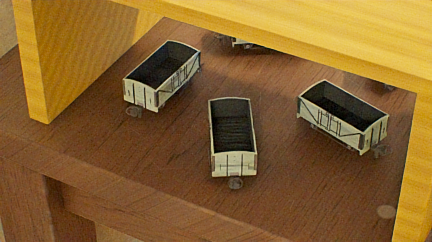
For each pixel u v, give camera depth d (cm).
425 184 56.8
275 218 63.9
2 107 73.3
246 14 57.4
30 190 77.3
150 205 67.2
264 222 63.6
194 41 80.1
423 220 58.6
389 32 55.9
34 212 78.9
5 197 79.9
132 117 72.3
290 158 68.6
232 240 65.0
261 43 56.8
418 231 59.3
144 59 73.2
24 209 79.4
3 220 82.2
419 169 56.4
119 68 77.2
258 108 73.1
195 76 76.3
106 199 69.5
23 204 79.1
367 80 75.9
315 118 69.4
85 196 77.5
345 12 57.6
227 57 78.3
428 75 52.6
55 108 71.8
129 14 77.5
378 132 68.0
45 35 67.5
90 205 77.9
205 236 66.2
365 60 53.7
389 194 65.6
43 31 67.1
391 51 54.4
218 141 68.1
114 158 68.7
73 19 70.2
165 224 74.4
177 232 74.2
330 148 69.4
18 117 72.3
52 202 77.9
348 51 54.4
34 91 70.1
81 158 68.7
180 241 74.7
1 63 77.8
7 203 80.2
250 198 65.4
